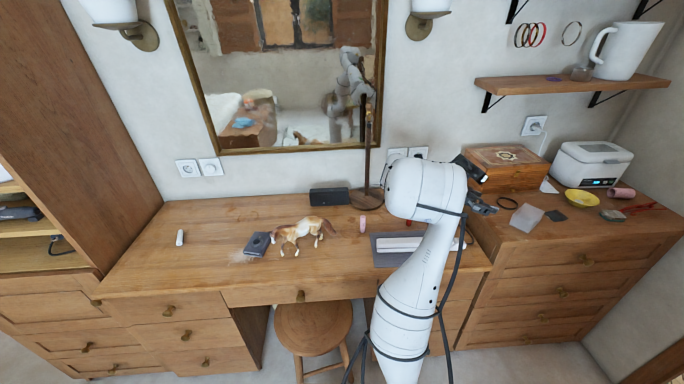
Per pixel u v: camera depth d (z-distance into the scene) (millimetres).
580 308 1107
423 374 1260
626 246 892
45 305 901
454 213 349
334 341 966
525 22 880
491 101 1026
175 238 990
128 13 704
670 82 861
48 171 713
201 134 1028
